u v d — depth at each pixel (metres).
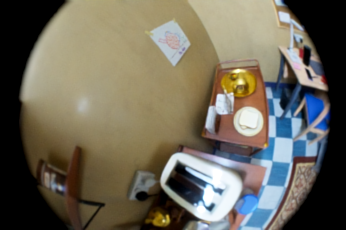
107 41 0.189
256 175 0.222
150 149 0.363
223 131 0.528
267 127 0.347
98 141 0.213
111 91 0.237
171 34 0.389
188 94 0.538
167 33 0.369
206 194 0.174
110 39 0.194
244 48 0.741
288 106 0.478
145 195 0.281
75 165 0.094
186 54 0.500
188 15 0.498
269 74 0.791
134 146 0.308
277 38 0.328
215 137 0.521
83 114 0.178
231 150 0.900
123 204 0.248
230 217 0.146
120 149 0.268
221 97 0.648
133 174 0.302
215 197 0.158
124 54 0.246
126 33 0.228
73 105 0.152
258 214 0.309
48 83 0.074
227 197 0.142
